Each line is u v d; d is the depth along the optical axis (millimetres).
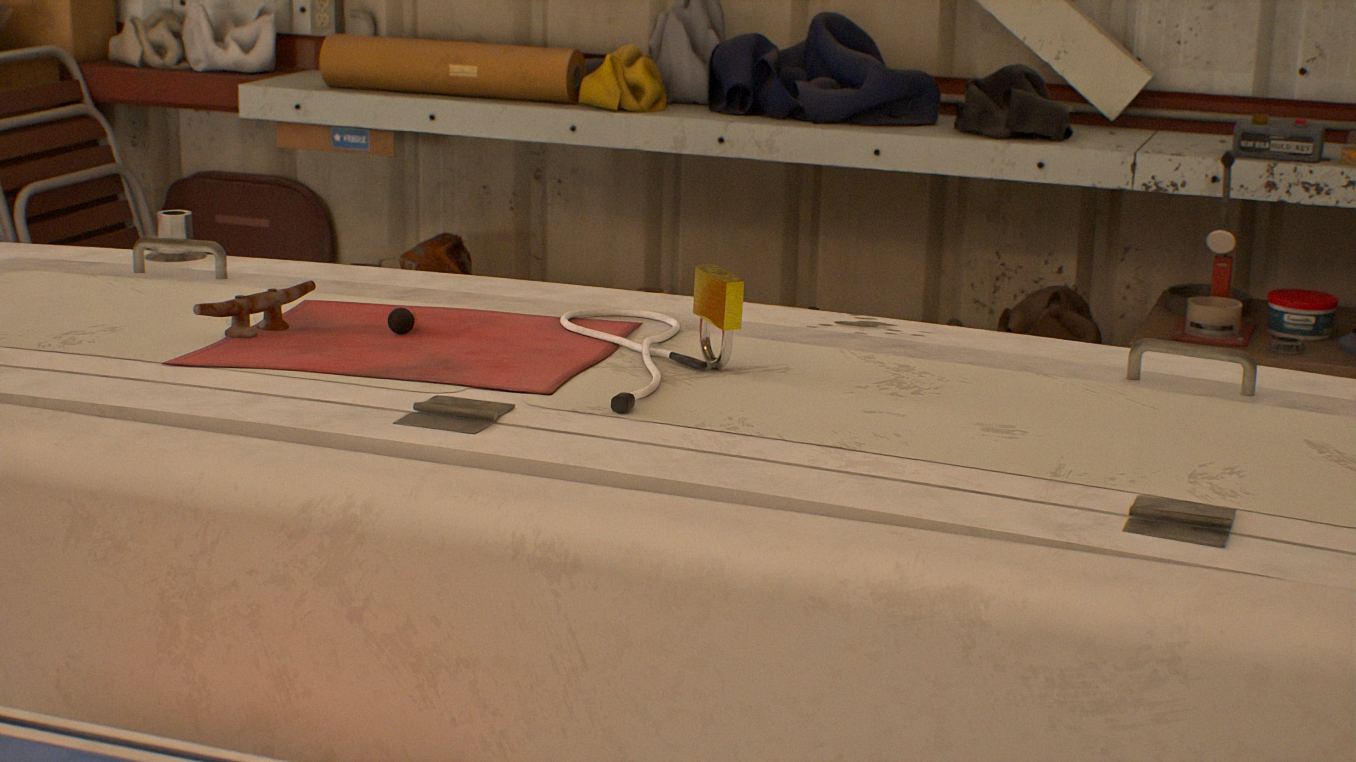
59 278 2168
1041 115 3806
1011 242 4181
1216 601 1305
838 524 1423
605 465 1527
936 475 1533
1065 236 4141
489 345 1876
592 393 1719
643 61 4047
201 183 4756
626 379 1772
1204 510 1478
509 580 1449
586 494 1472
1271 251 4029
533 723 1471
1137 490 1524
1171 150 3754
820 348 1922
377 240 4670
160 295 2078
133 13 4735
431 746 1505
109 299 2055
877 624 1362
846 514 1459
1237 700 1292
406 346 1863
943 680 1356
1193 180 3699
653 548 1412
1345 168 3607
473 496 1469
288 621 1522
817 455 1568
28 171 4310
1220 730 1300
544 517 1444
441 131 4180
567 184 4479
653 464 1536
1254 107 3951
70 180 4366
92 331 1903
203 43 4505
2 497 1584
